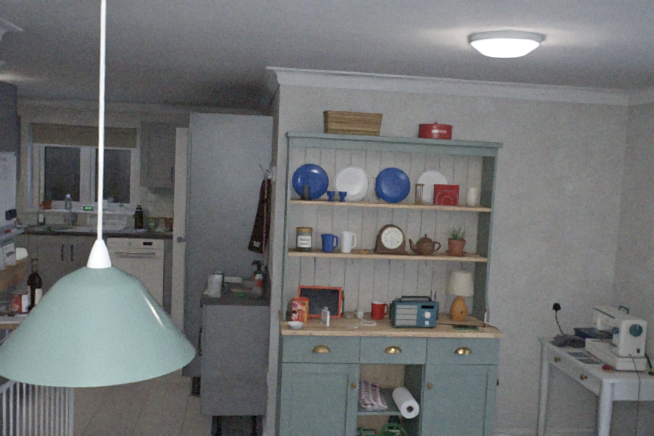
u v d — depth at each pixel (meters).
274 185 4.170
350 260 3.998
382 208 3.991
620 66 3.156
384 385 4.101
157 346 0.969
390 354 3.649
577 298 4.242
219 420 4.215
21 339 0.942
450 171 4.020
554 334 4.247
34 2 2.353
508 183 4.109
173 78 4.656
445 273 4.080
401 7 2.156
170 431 4.253
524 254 4.168
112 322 0.945
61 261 6.940
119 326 0.947
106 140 7.514
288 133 3.651
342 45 2.943
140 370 0.927
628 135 4.154
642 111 4.015
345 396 3.650
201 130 4.700
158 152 7.226
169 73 4.360
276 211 3.950
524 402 4.268
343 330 3.600
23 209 7.402
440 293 4.088
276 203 3.946
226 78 4.493
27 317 0.981
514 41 2.476
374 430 4.079
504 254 4.152
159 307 1.038
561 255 4.199
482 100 4.037
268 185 4.628
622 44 2.604
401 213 4.008
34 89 6.212
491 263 4.147
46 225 7.299
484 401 3.753
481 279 3.990
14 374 0.903
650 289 3.872
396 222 4.010
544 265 4.192
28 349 0.921
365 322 3.799
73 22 2.702
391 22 2.399
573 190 4.166
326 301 3.827
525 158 4.107
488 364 3.734
